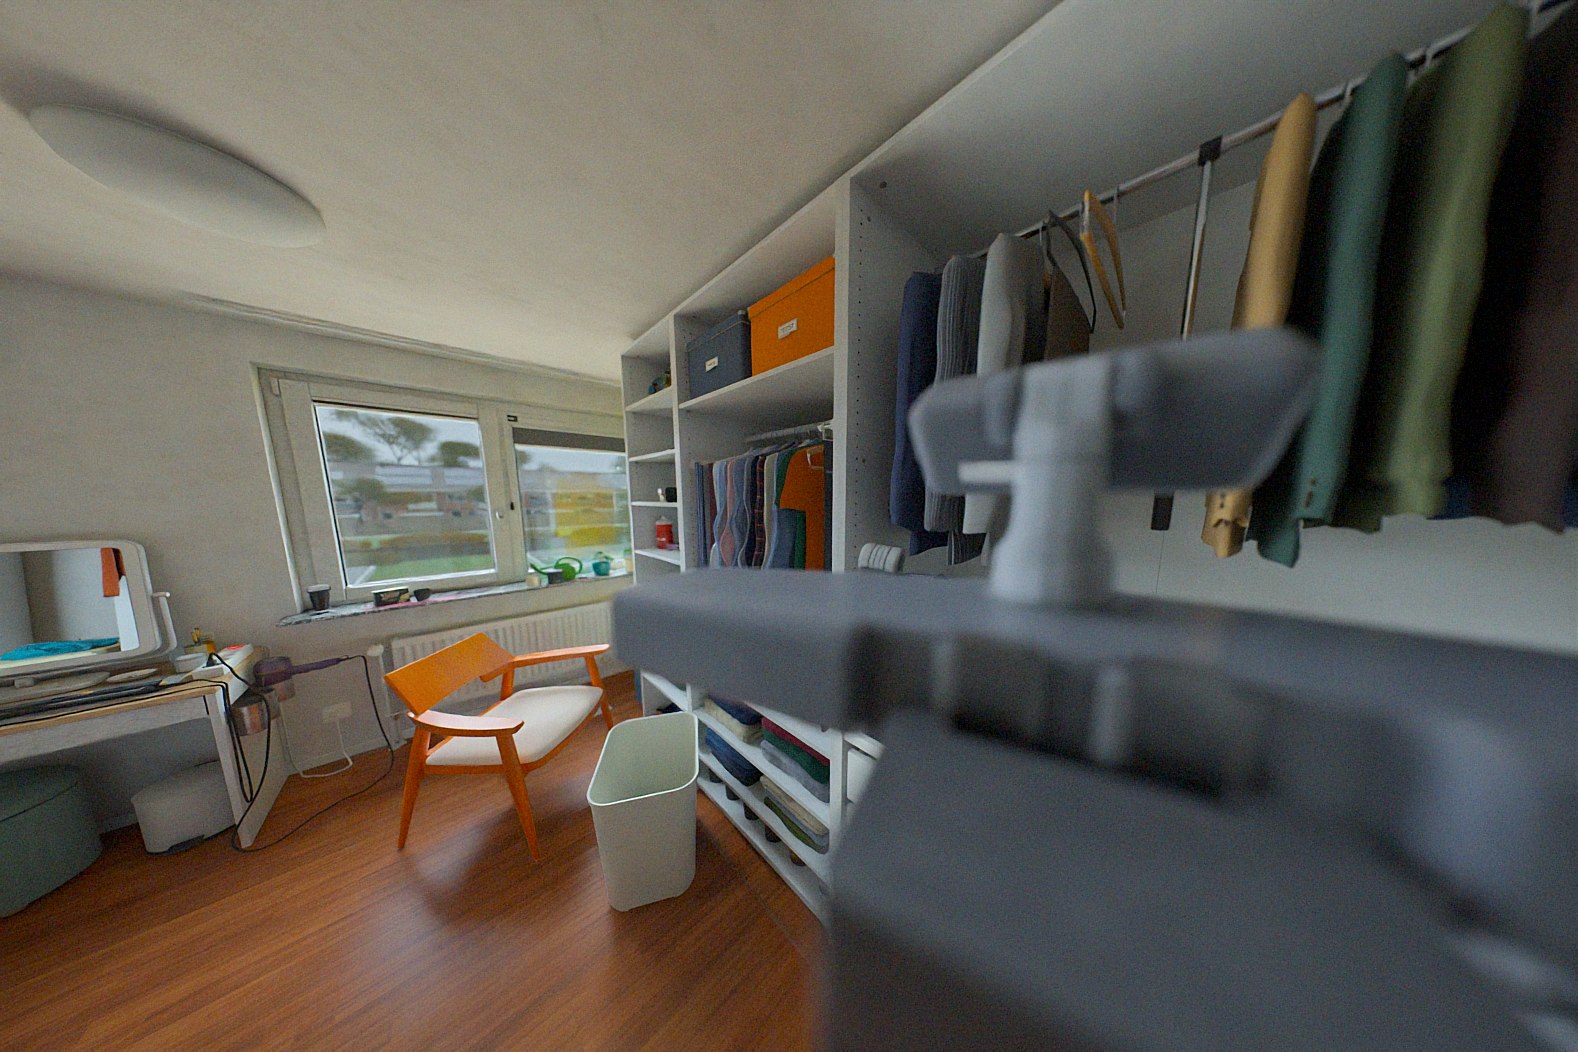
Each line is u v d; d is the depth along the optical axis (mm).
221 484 1406
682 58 565
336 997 877
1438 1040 65
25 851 1050
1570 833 87
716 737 1378
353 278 1134
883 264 807
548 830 1316
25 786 1084
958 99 571
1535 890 91
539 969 929
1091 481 186
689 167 752
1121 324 802
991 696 155
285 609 1536
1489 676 127
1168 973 74
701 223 907
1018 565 209
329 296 1235
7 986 897
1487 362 385
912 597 226
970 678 158
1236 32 489
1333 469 374
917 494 748
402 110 641
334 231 933
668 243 978
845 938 91
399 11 510
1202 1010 69
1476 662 137
